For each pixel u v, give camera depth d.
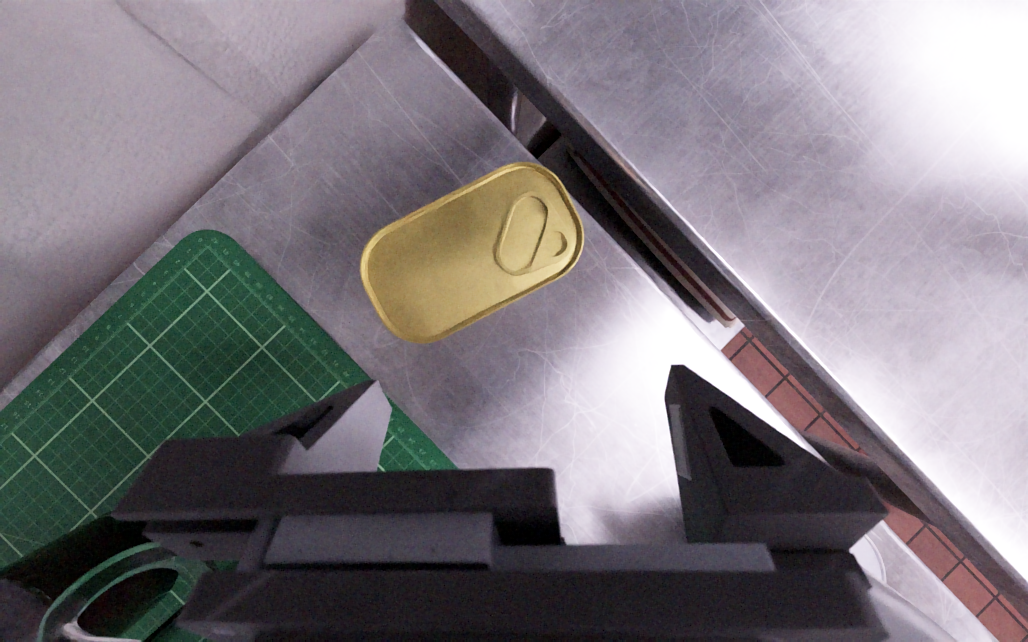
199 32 0.218
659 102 0.275
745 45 0.276
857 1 0.278
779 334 0.282
